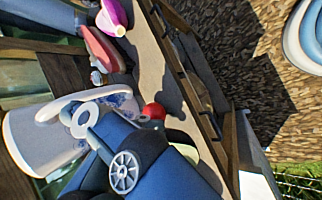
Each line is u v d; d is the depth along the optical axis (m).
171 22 0.481
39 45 0.333
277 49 0.583
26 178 0.233
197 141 0.181
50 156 0.146
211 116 0.241
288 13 0.524
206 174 0.190
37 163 0.137
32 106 0.162
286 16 0.531
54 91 0.322
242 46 0.680
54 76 0.335
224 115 0.601
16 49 0.294
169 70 0.177
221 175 0.170
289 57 0.523
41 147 0.138
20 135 0.129
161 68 0.188
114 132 0.060
